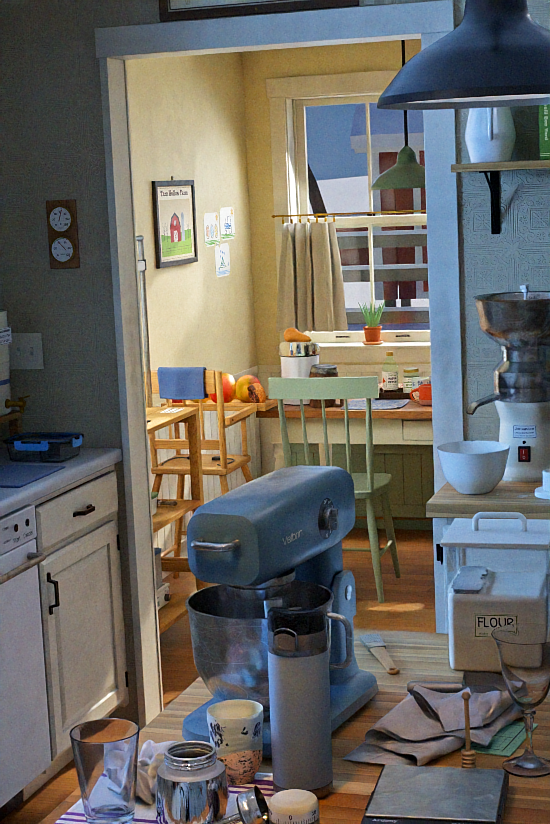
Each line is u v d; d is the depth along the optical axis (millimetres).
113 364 4643
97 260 4606
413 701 2196
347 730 2229
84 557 4439
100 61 4489
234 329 7588
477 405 3917
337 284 7660
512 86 1876
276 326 7747
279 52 7629
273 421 6480
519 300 3860
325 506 2253
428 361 7625
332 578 2339
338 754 2137
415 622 5841
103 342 4642
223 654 2126
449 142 4211
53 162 4601
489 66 1897
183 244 6888
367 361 7722
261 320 7877
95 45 4483
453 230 4246
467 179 4226
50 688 4234
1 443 4804
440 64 1932
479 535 2454
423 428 6287
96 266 4610
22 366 4733
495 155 4030
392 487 7350
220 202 7386
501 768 2059
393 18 4202
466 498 3794
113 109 4538
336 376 6421
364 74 7493
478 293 4266
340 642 2338
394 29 4205
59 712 4281
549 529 2473
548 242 4184
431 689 2324
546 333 3896
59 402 4718
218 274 7358
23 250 4677
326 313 7706
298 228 7658
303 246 7696
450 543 2417
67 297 4656
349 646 2148
